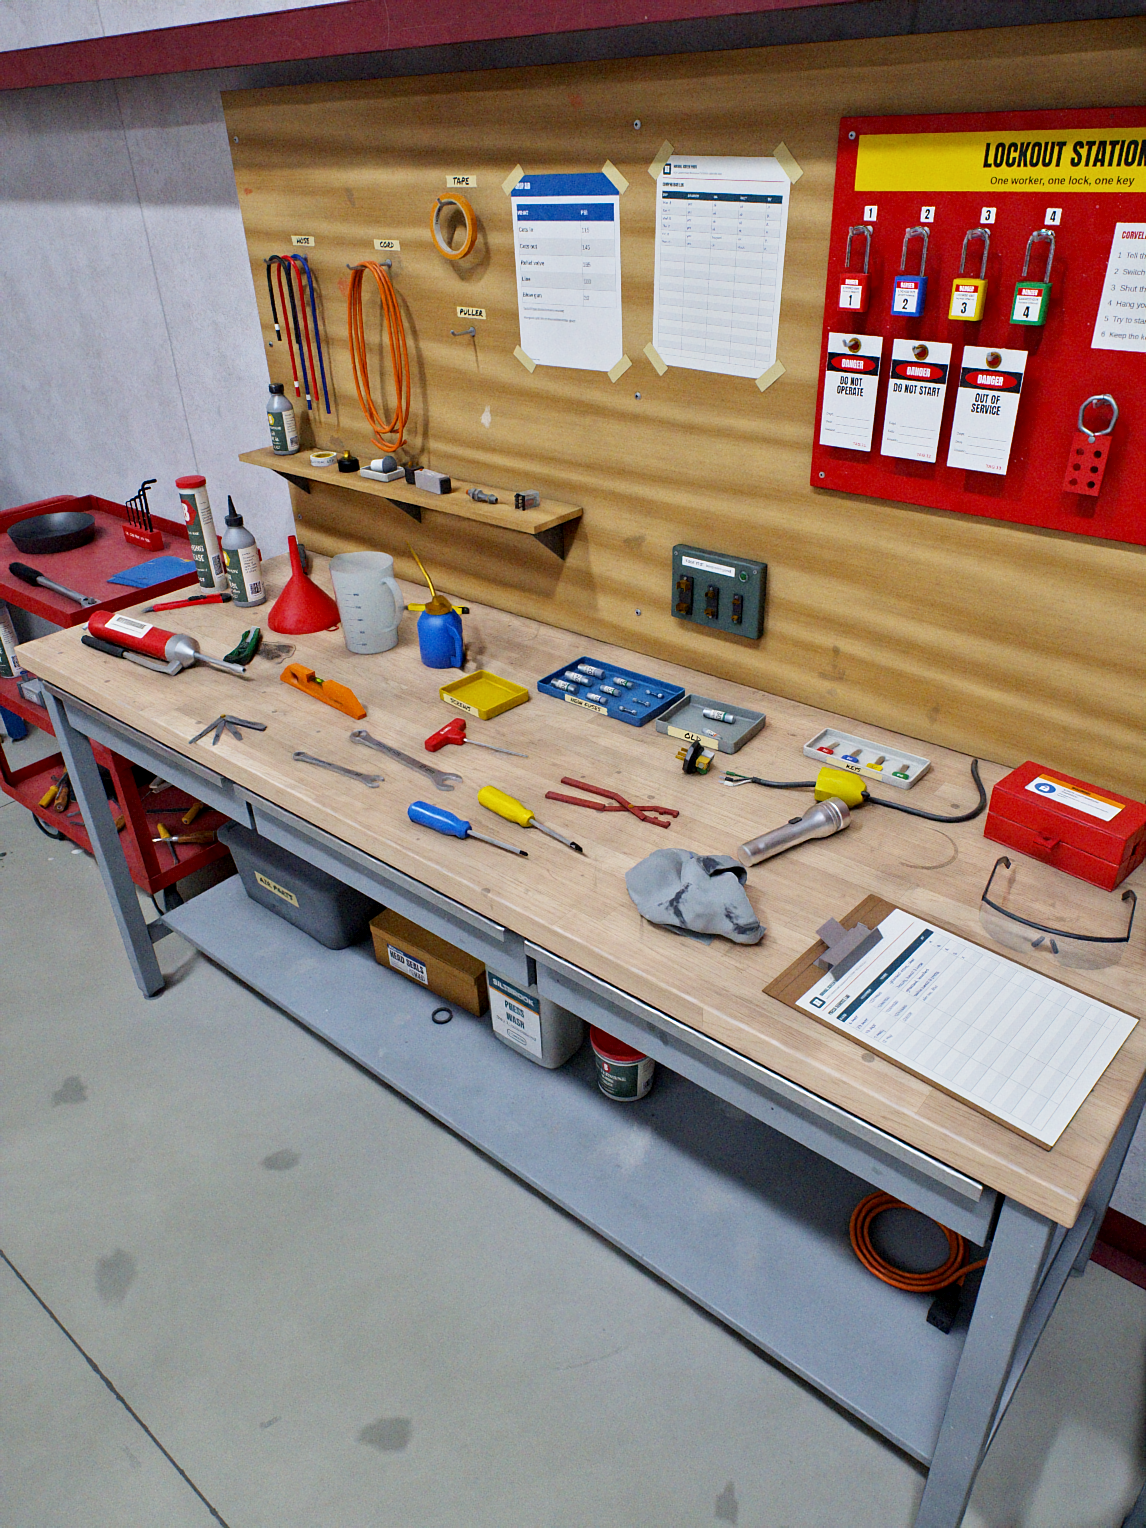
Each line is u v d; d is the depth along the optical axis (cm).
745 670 178.1
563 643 197.0
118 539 272.8
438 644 186.6
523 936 137.4
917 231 130.9
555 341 174.9
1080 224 119.5
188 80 214.4
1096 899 128.3
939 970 118.1
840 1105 107.6
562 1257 188.7
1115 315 121.0
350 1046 206.8
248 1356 175.1
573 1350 174.3
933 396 135.5
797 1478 156.8
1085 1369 169.0
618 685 180.8
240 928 238.8
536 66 156.2
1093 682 141.4
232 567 212.5
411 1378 171.2
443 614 185.9
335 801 152.7
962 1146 99.2
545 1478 157.9
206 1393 170.2
